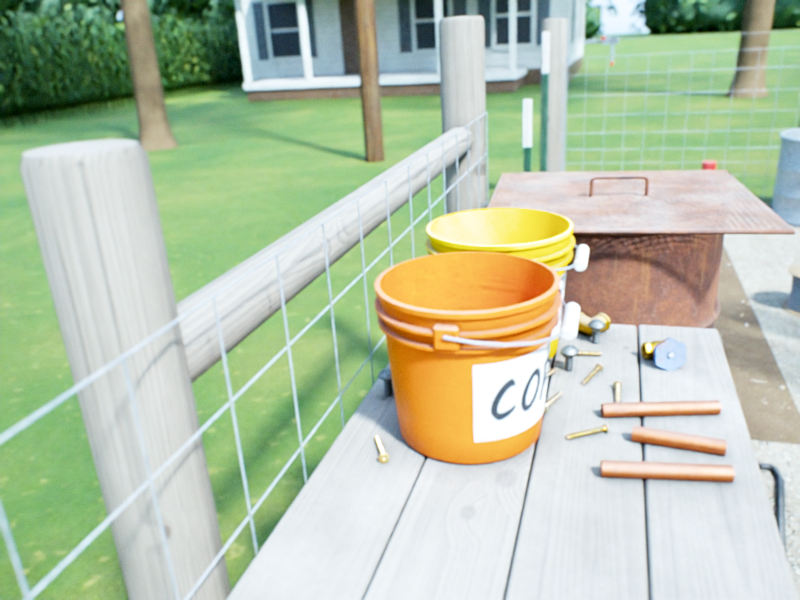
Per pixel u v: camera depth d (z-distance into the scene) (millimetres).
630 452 948
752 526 797
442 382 888
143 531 754
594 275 1636
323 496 897
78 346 681
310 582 756
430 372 890
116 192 636
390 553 790
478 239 1323
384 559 782
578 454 951
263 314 937
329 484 921
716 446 921
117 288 661
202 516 792
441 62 2196
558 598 715
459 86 2176
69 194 622
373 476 932
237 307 877
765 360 2999
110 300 660
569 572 748
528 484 930
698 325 1706
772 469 2262
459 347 851
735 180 1928
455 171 2280
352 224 1247
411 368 908
